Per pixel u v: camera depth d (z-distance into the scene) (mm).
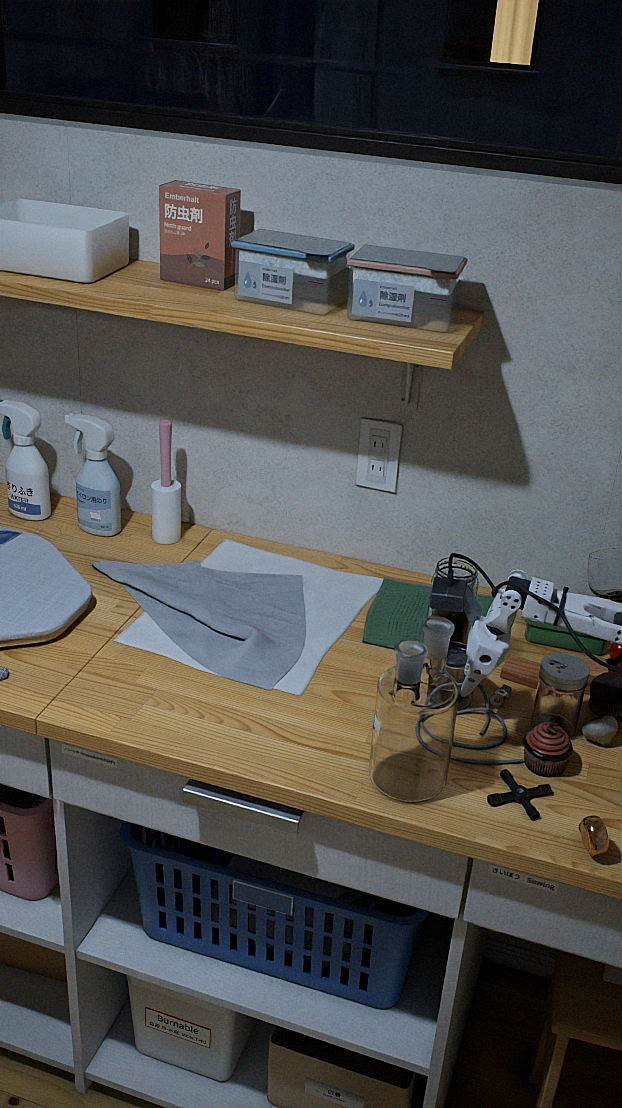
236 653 1597
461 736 1481
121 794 1510
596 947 1353
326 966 1716
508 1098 1952
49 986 2036
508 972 2194
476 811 1354
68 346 1891
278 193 1647
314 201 1635
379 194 1598
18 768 1556
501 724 1500
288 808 1407
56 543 1881
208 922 1693
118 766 1487
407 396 1707
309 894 1578
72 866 1659
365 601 1769
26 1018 1974
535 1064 1934
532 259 1569
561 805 1372
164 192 1608
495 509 1765
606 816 1359
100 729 1452
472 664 1354
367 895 1854
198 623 1684
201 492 1938
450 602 1362
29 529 1919
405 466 1783
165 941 1755
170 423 1811
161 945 1757
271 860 1472
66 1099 1905
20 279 1636
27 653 1594
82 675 1554
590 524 1723
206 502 1944
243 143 1665
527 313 1606
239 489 1909
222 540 1923
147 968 1717
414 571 1868
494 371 1662
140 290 1621
